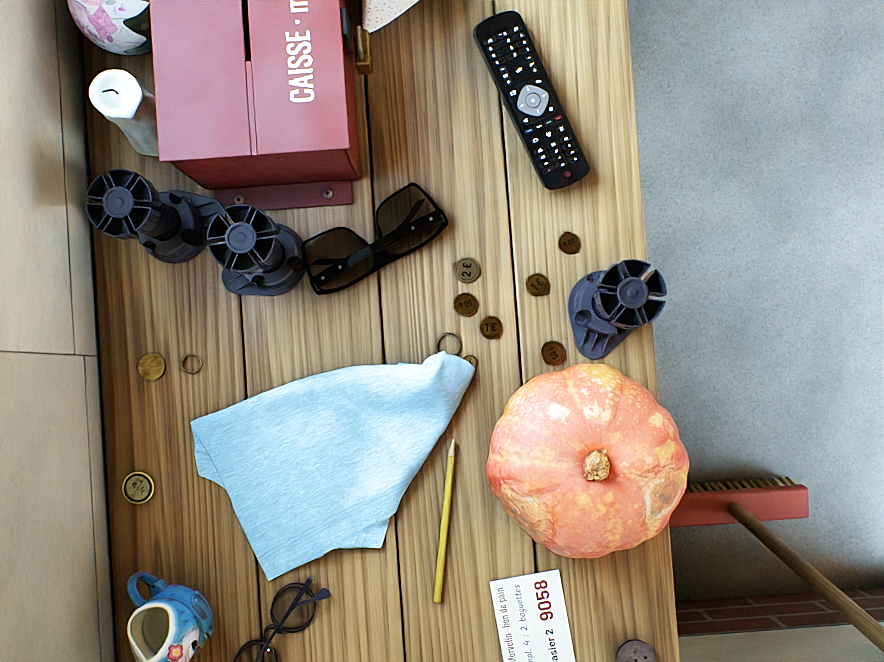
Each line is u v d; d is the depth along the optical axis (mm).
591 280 828
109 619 814
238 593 818
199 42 710
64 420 749
